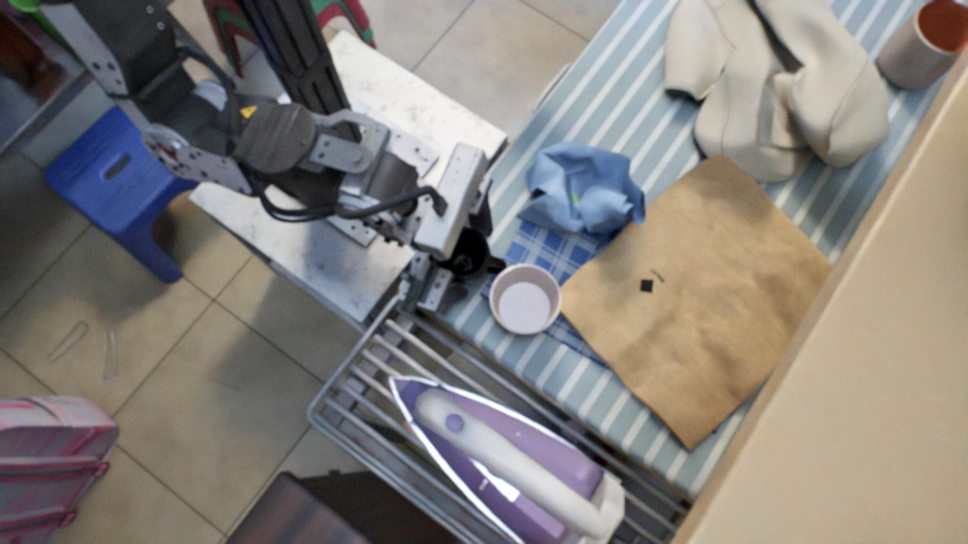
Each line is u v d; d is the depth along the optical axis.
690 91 0.756
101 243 1.601
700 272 0.723
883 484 0.216
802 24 0.724
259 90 1.725
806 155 0.766
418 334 1.543
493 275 0.726
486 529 0.682
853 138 0.683
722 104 0.729
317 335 1.541
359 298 1.079
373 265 1.095
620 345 0.695
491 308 0.657
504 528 0.667
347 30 1.779
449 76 1.741
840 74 0.696
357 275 1.090
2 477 1.138
